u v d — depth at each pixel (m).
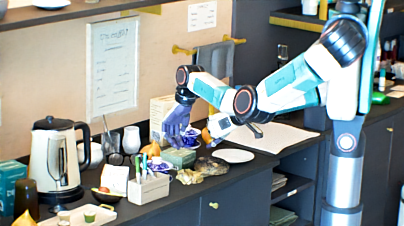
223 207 3.127
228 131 3.254
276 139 3.493
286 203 3.742
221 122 3.247
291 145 3.443
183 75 2.933
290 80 2.571
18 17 2.724
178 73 2.954
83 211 2.764
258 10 3.850
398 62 4.767
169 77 3.536
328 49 2.464
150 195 2.864
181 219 2.963
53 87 3.089
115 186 2.904
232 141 3.459
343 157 2.732
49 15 2.763
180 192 2.955
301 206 3.700
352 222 2.784
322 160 3.627
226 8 3.716
